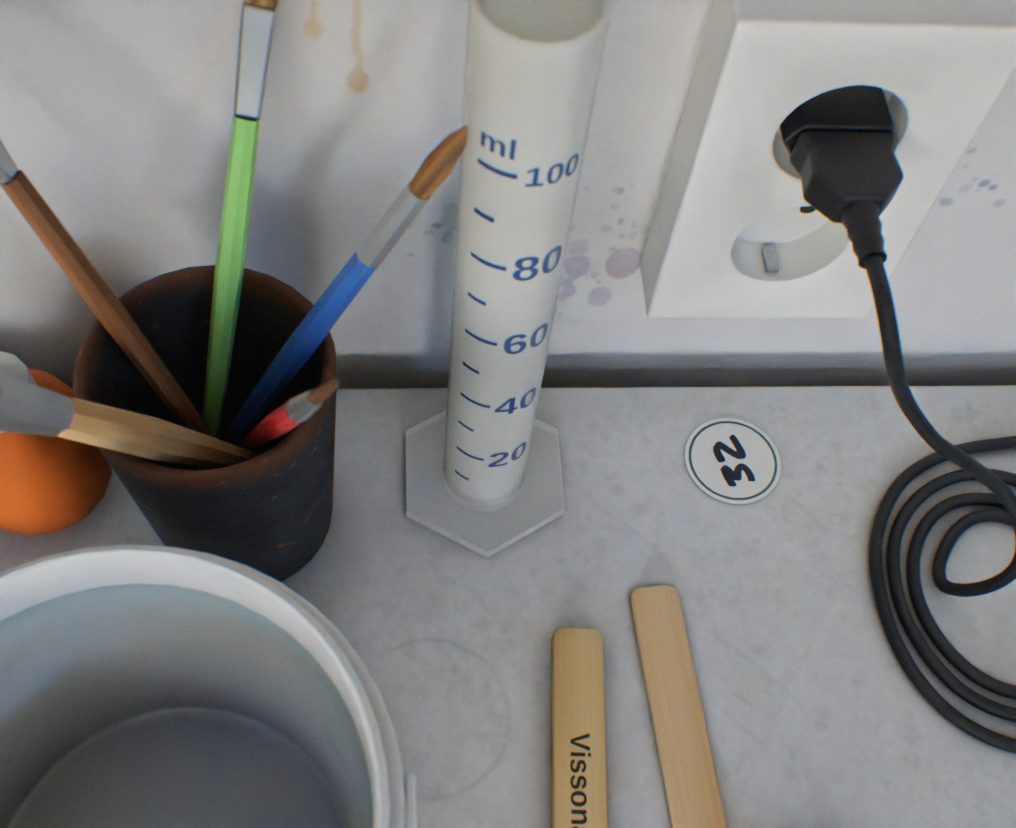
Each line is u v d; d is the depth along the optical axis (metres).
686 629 0.406
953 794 0.383
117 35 0.315
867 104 0.329
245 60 0.302
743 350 0.471
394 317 0.438
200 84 0.332
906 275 0.431
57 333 0.436
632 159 0.369
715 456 0.441
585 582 0.412
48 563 0.266
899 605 0.412
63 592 0.278
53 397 0.264
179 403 0.348
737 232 0.365
